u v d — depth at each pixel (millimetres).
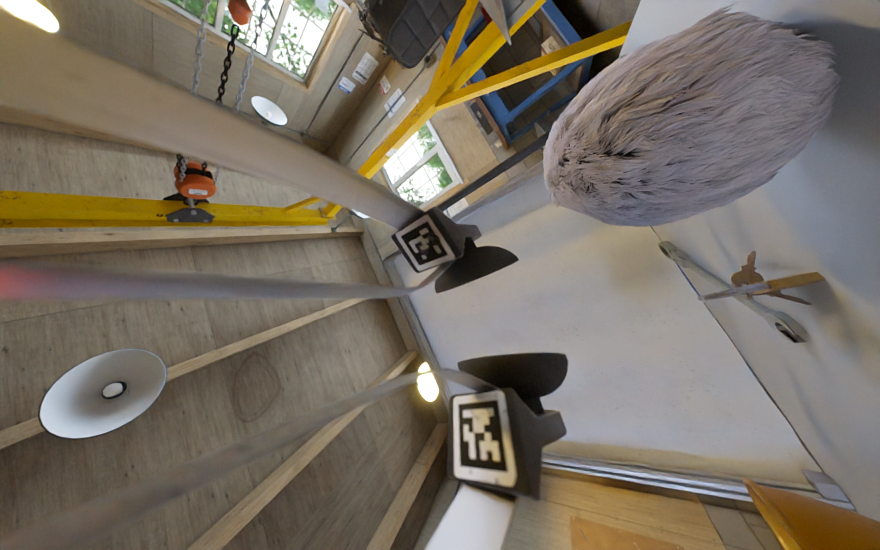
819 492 407
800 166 179
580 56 844
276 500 1852
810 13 131
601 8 1461
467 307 830
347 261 3619
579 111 195
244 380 2041
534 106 2235
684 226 386
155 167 2269
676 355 519
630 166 165
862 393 244
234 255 2442
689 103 141
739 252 297
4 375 1284
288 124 3496
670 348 523
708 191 155
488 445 52
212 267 2246
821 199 178
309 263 3086
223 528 1496
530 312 702
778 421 444
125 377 1179
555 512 2218
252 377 2092
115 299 1703
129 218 1112
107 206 989
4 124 1687
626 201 182
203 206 1270
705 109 141
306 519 1932
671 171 153
